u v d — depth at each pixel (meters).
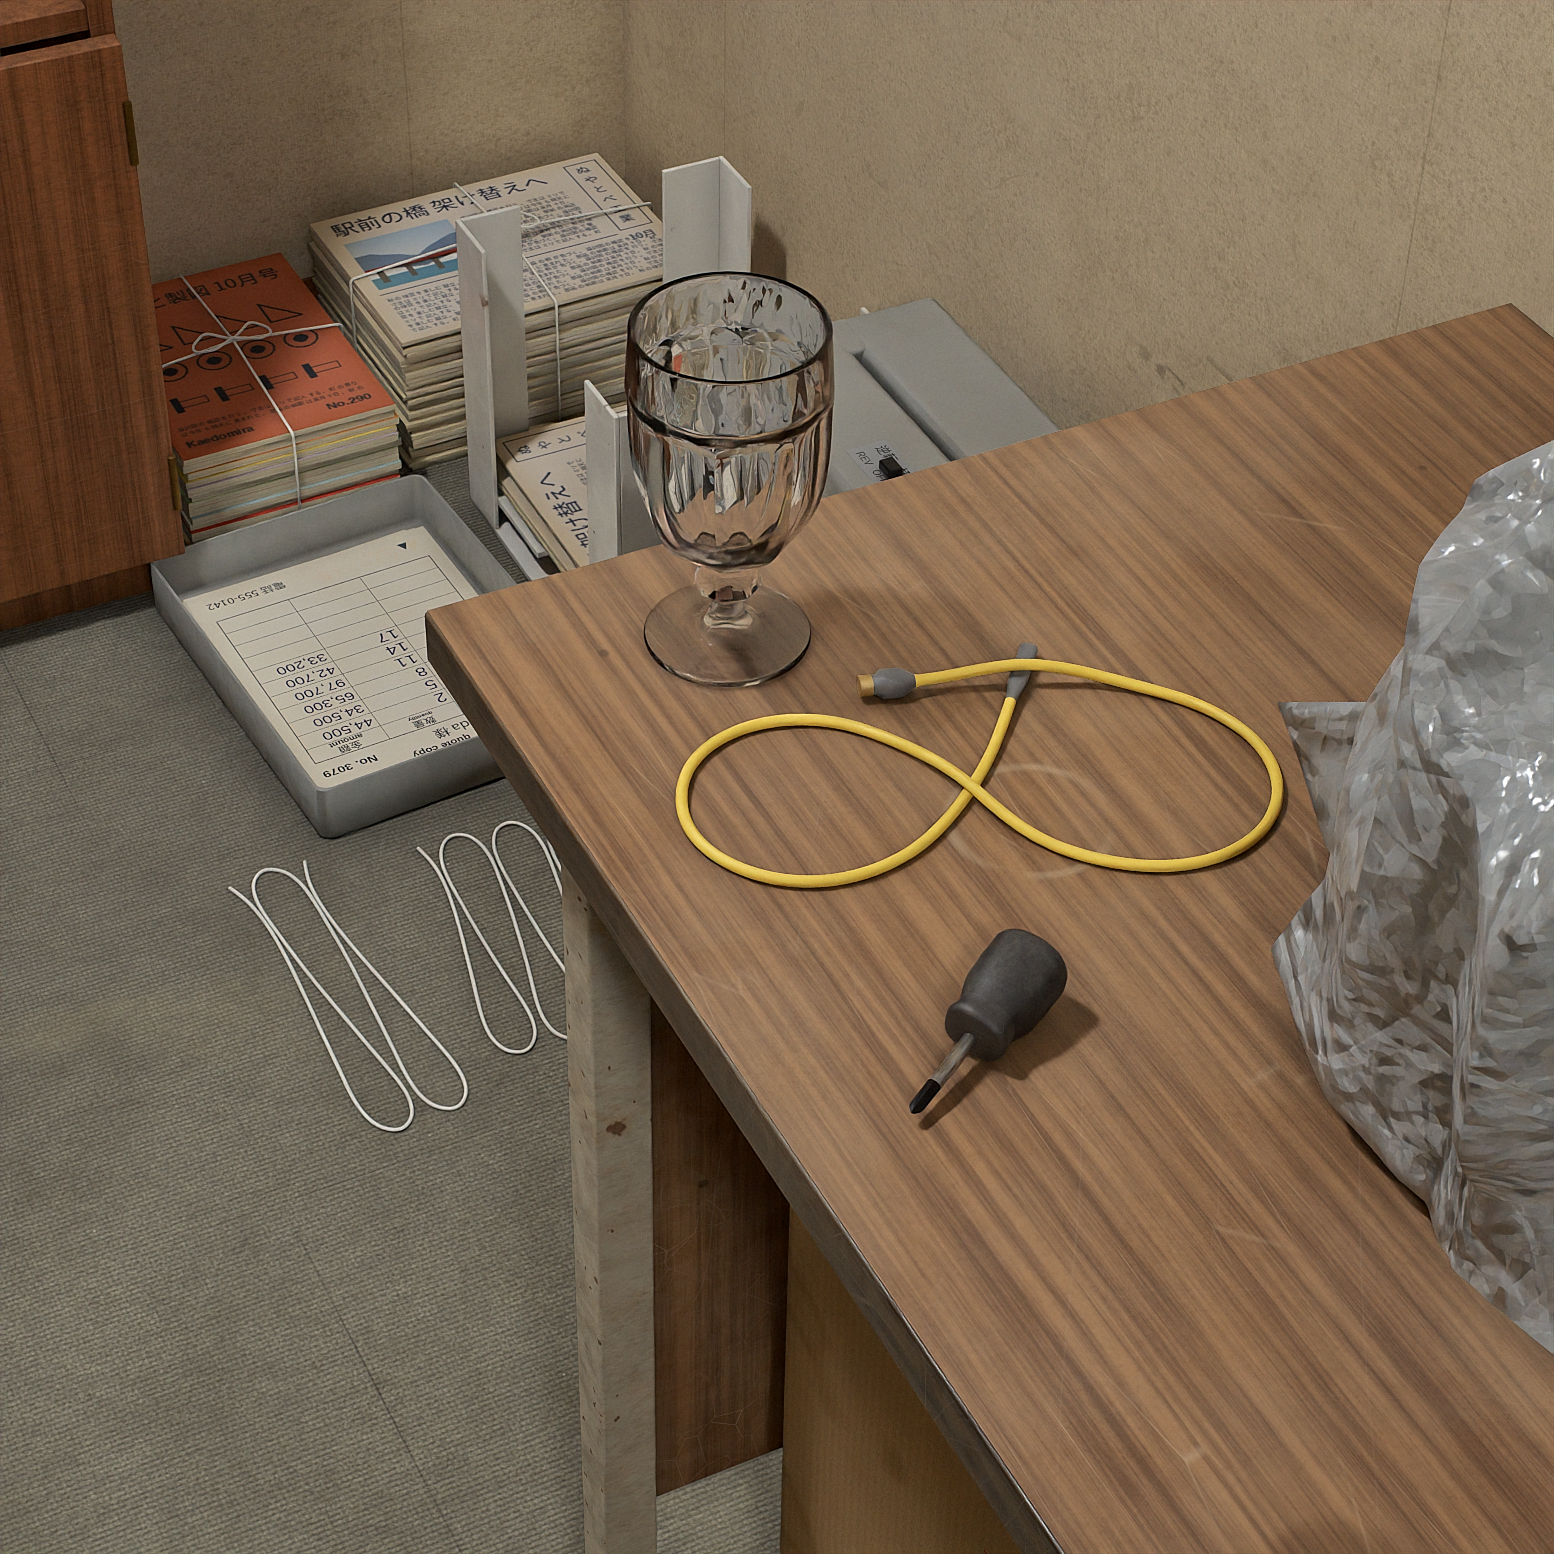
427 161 2.969
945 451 2.307
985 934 1.395
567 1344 2.142
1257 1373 1.220
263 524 2.723
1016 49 2.323
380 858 2.491
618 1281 1.745
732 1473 2.067
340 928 2.433
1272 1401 1.211
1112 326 2.312
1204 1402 1.210
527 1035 2.353
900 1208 1.279
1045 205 2.350
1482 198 1.876
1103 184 2.266
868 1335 1.656
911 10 2.452
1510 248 1.866
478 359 2.704
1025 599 1.570
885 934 1.394
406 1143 2.273
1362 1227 1.275
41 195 2.426
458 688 1.540
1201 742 1.492
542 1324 2.154
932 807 1.456
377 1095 2.306
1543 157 1.815
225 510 2.749
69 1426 2.086
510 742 1.489
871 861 1.429
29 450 2.554
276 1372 2.121
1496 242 1.876
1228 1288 1.251
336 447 2.767
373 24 2.860
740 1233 1.787
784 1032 1.350
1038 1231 1.271
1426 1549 1.162
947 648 1.541
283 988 2.385
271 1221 2.217
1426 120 1.904
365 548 2.770
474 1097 2.306
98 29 2.389
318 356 2.821
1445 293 1.936
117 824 2.516
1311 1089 1.330
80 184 2.435
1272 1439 1.198
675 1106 1.697
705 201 2.753
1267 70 2.040
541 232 2.913
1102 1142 1.306
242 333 2.846
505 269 2.702
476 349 2.701
